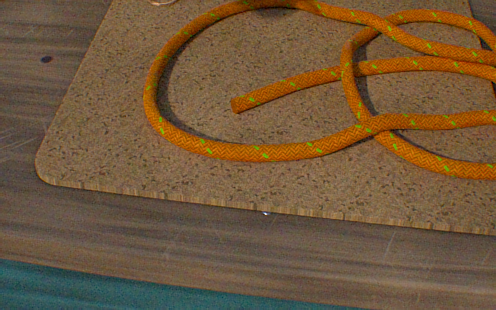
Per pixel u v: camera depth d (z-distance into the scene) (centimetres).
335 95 54.8
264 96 53.1
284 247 43.7
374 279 41.9
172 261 43.0
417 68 57.2
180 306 48.4
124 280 47.9
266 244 43.8
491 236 44.6
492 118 51.9
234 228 44.8
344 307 46.5
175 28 61.7
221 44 59.9
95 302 49.4
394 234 44.6
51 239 43.7
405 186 47.3
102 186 46.6
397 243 44.1
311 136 51.0
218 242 43.8
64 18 63.8
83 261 44.1
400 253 43.4
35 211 45.3
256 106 53.5
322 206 45.7
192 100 53.9
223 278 43.2
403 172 48.3
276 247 43.7
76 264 44.3
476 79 57.2
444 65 57.2
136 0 65.3
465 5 66.7
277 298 46.8
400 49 60.1
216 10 62.0
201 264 42.8
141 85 55.2
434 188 47.2
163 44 59.7
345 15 61.7
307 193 46.6
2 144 50.3
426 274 42.2
